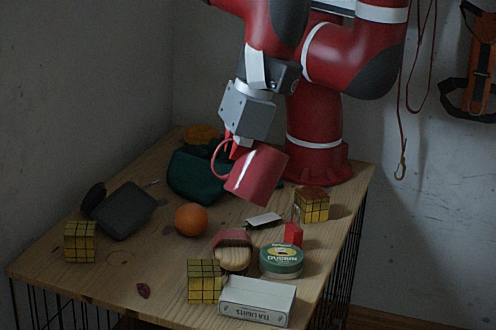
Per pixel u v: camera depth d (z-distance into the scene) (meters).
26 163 1.273
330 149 1.621
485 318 1.842
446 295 1.855
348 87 1.394
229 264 1.233
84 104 1.443
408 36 1.617
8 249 1.263
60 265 1.246
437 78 1.633
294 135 1.622
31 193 1.309
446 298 1.858
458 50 1.589
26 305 1.358
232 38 1.768
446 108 1.590
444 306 1.870
